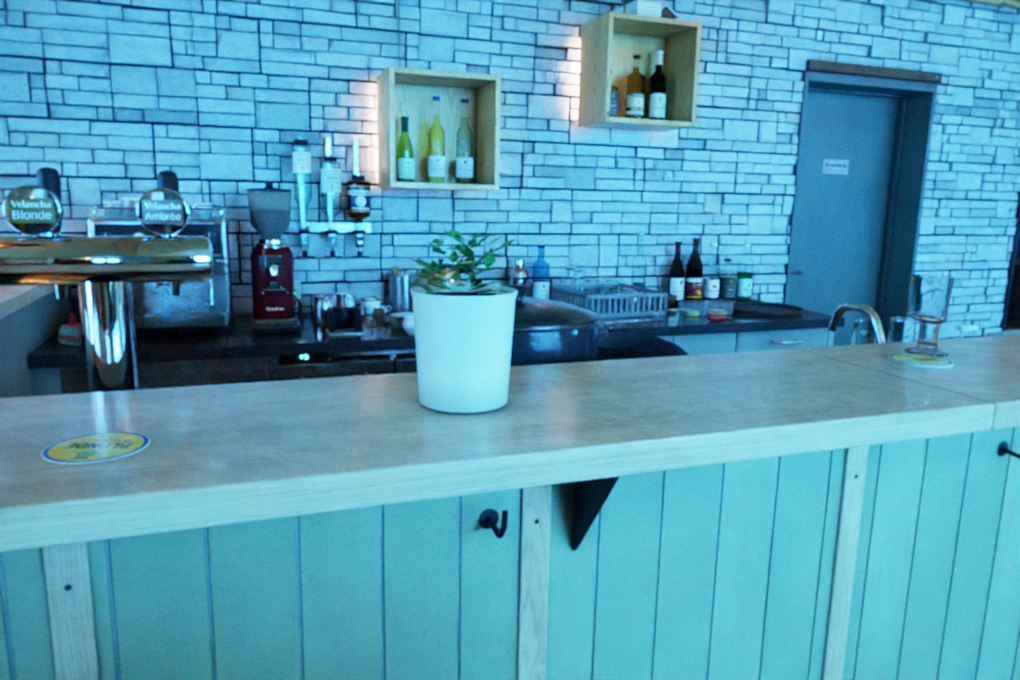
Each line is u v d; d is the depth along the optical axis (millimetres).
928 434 991
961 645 1297
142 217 1101
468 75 2837
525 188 3356
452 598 932
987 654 1327
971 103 4139
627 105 3244
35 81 2634
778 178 3780
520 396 1014
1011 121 4262
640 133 3469
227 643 843
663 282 3665
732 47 3561
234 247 2960
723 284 3671
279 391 1015
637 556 1020
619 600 1023
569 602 995
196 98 2833
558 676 1011
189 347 2356
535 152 3308
